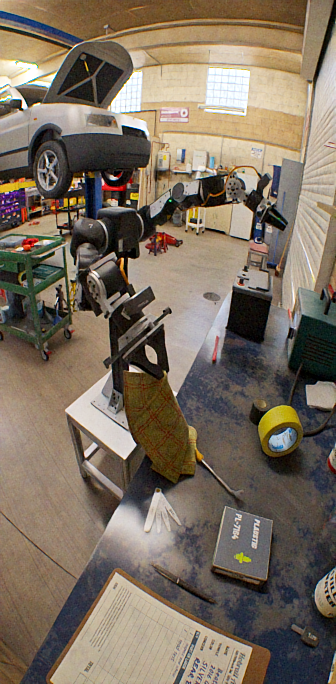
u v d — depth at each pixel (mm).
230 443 662
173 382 2193
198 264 4586
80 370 2191
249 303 1017
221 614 363
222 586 402
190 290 3664
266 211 706
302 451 650
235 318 1065
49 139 2693
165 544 459
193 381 835
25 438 1593
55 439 1633
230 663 296
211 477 583
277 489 564
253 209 758
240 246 6000
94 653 291
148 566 423
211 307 3318
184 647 316
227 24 3211
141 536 466
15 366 2128
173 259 4677
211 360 927
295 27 2776
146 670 283
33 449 1542
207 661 299
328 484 570
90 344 2490
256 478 586
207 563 435
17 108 2413
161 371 507
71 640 299
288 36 2981
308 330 840
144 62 5540
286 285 3672
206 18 3202
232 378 862
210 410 746
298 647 307
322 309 883
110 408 1227
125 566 418
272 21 2861
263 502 538
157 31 3664
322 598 336
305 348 870
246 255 5436
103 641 309
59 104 2321
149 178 6852
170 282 3824
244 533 455
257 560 414
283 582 403
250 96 5392
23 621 804
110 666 280
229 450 645
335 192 1220
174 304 3285
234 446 655
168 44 3734
